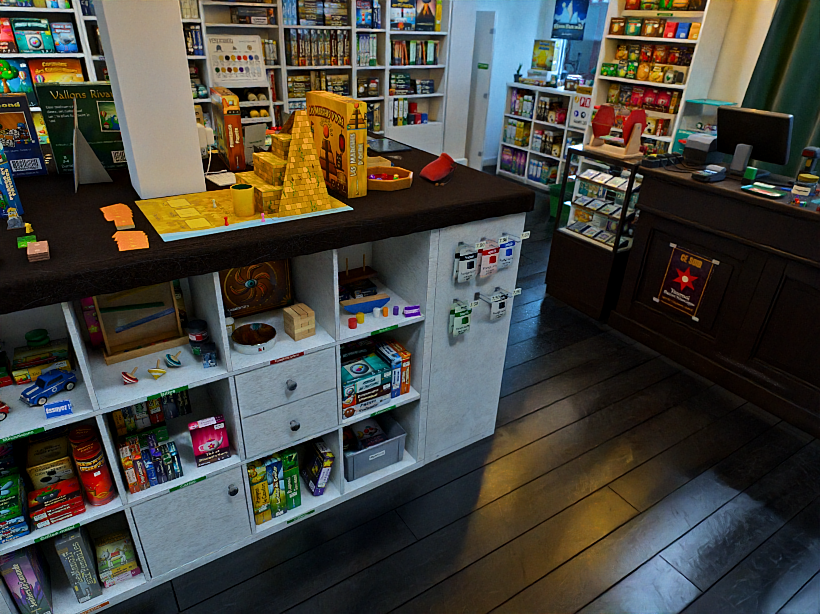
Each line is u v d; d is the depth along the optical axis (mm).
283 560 1884
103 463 1543
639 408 2690
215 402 1921
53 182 1834
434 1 5278
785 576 1892
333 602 1755
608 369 2984
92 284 1262
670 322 3052
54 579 1753
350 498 2129
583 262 3430
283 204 1598
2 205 1499
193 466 1731
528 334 3286
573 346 3182
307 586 1801
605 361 3053
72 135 1887
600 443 2457
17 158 1843
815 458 2417
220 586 1791
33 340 1505
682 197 2793
